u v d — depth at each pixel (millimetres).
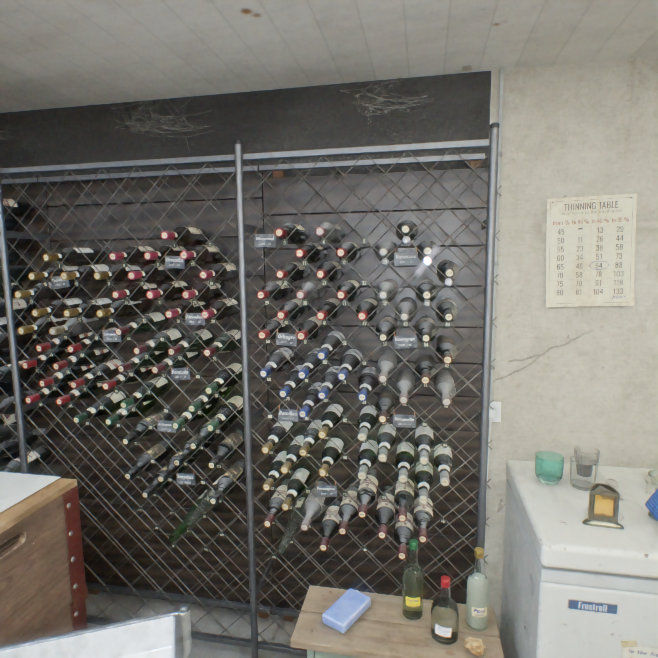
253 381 2068
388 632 1536
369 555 2067
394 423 1721
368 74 1800
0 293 2102
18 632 1479
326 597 1702
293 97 1929
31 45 1537
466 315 1858
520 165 1798
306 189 1916
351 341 1961
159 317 2045
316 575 2129
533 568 1392
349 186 1882
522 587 1536
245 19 1391
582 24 1441
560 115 1751
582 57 1672
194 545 2232
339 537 2084
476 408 1897
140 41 1518
